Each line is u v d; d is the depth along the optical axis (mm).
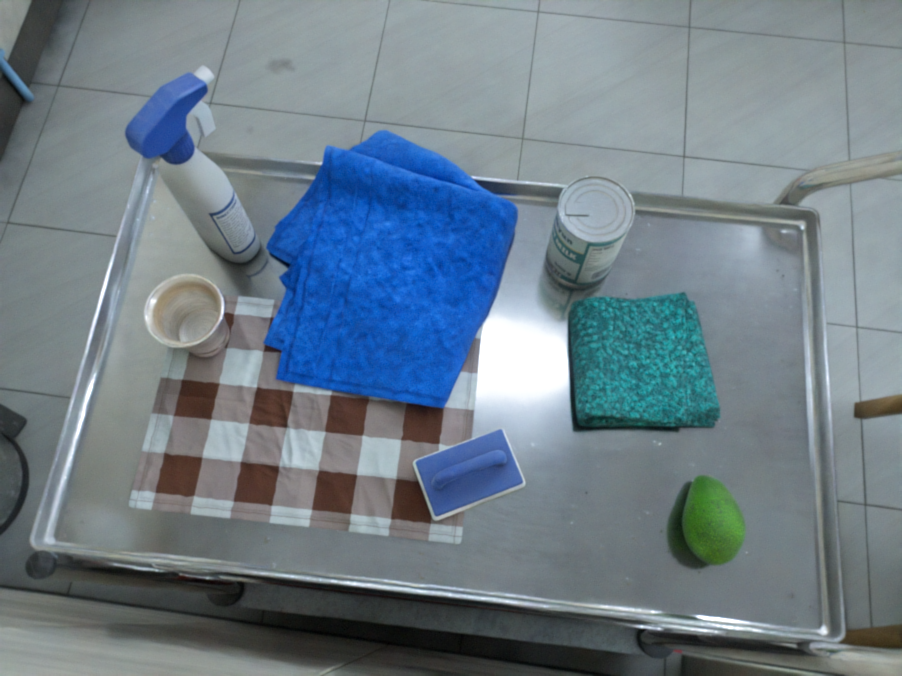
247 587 1363
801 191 841
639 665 1503
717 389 816
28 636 669
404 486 782
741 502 775
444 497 760
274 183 906
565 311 847
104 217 1849
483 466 739
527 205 893
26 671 470
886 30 2020
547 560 758
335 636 1449
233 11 2058
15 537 1595
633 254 871
